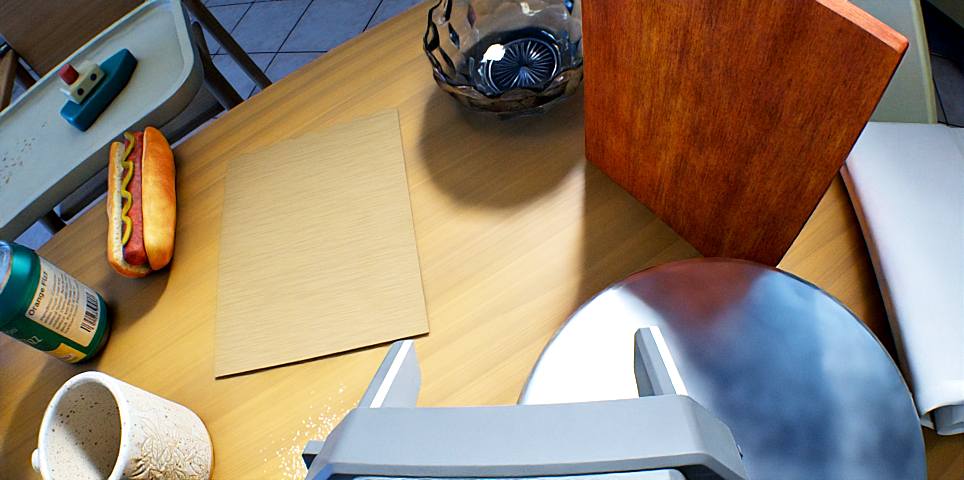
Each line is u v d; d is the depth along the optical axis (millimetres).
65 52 795
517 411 135
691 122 257
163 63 529
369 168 411
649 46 244
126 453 240
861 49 148
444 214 380
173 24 570
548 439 124
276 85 487
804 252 318
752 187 248
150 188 395
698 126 254
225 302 375
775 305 226
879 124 326
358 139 428
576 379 216
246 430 325
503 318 335
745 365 212
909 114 390
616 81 287
